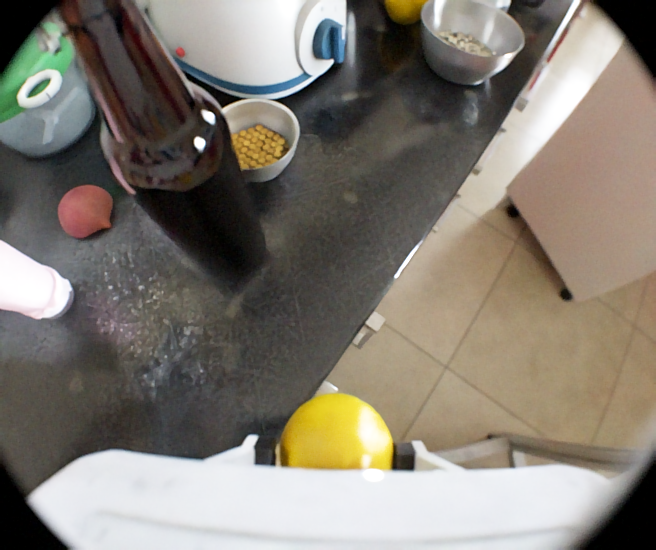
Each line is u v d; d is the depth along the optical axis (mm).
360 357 1115
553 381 1099
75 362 266
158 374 266
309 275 302
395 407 1061
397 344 1134
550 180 1037
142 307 286
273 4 280
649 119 660
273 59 315
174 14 300
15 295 213
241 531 84
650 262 796
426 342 1139
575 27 1915
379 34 429
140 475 106
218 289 294
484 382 1095
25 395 253
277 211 324
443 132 368
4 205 320
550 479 106
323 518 91
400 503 98
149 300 288
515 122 1526
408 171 346
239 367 271
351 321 288
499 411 1062
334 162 347
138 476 106
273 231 316
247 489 104
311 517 91
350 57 409
